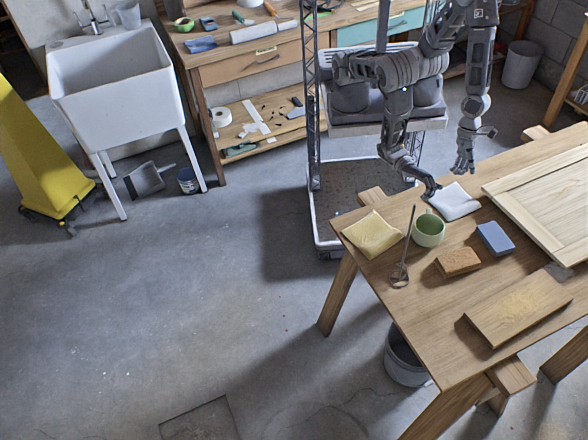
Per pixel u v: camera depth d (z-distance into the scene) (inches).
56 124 127.86
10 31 172.12
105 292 88.37
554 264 51.68
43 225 101.53
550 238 52.43
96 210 103.71
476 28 46.54
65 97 74.84
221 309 84.33
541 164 60.79
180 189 106.69
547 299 47.96
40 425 71.77
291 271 89.15
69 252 95.75
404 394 71.88
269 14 90.81
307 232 95.57
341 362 76.09
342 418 70.00
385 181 94.26
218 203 102.85
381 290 50.85
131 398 73.99
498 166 63.13
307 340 79.14
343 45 93.02
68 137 123.31
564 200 56.58
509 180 59.12
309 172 92.39
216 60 82.01
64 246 96.97
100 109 79.20
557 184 58.51
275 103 115.10
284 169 109.19
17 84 144.51
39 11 84.46
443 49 56.29
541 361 73.99
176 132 116.49
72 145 120.77
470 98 49.62
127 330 82.49
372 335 79.03
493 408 67.70
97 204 105.01
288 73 118.39
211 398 73.28
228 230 97.25
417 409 70.20
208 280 88.87
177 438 69.83
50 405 73.89
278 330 80.76
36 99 137.57
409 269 52.51
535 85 126.76
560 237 52.76
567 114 117.19
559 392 70.46
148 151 116.99
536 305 47.54
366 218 57.85
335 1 93.13
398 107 49.24
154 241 96.41
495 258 52.80
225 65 84.93
